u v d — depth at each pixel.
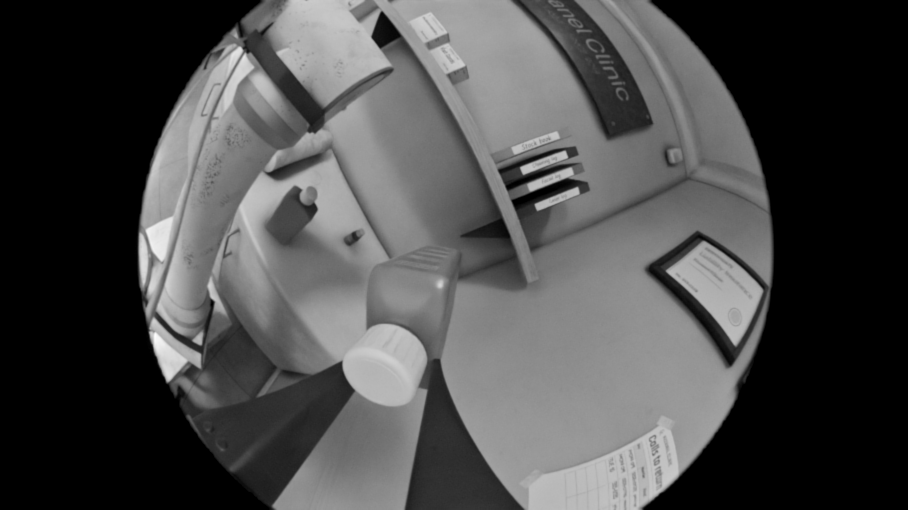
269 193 0.330
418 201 0.684
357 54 0.094
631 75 0.319
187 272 0.058
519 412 0.238
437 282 0.094
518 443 0.186
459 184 0.646
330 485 0.123
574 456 0.124
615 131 0.454
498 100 0.514
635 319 0.256
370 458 0.211
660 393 0.116
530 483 0.113
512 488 0.115
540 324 0.392
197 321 0.073
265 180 0.319
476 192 0.651
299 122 0.113
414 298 0.091
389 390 0.063
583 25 0.260
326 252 0.480
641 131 0.445
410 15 0.355
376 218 0.726
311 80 0.088
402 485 0.150
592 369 0.237
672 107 0.314
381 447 0.237
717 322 0.087
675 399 0.085
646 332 0.218
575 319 0.351
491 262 0.748
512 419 0.231
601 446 0.115
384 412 0.327
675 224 0.346
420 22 0.301
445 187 0.655
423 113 0.556
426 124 0.572
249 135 0.079
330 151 0.603
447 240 0.732
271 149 0.114
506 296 0.542
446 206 0.682
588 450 0.121
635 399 0.142
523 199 0.519
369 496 0.118
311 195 0.292
